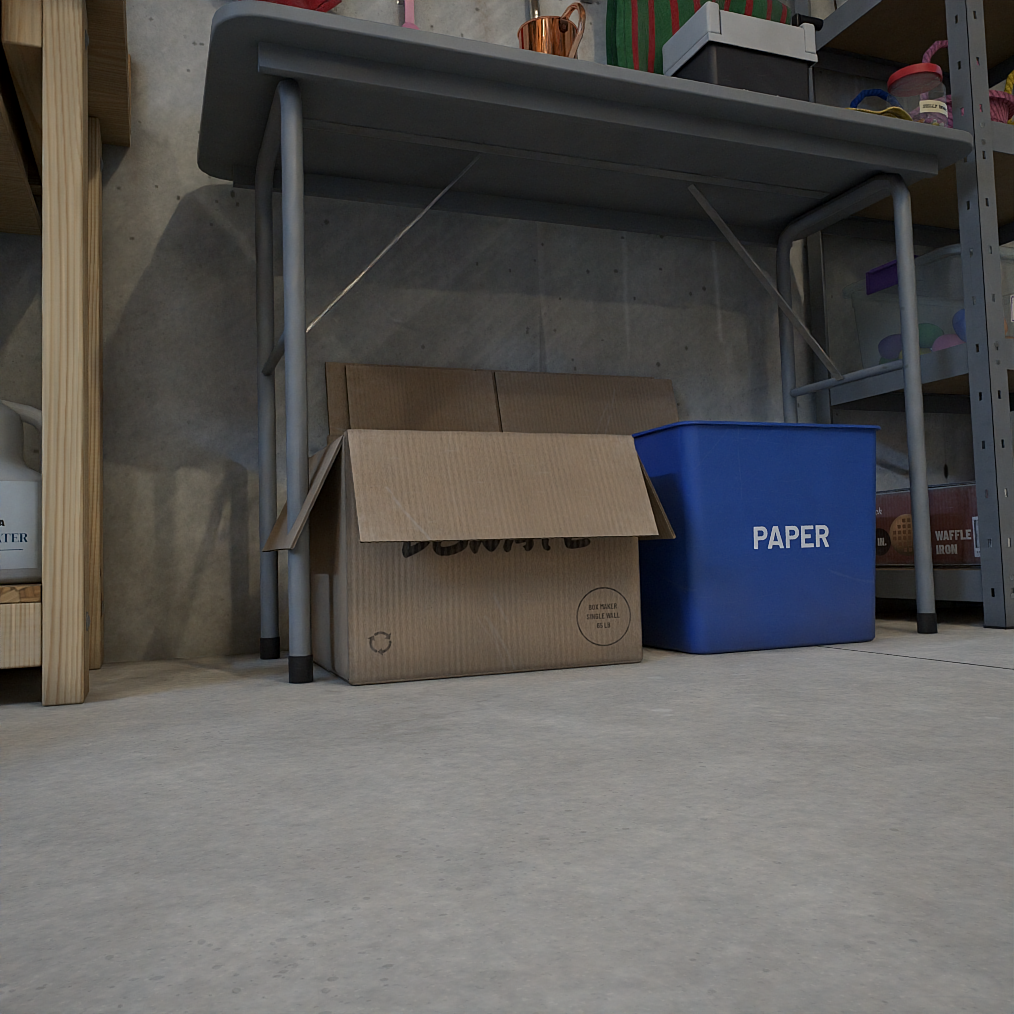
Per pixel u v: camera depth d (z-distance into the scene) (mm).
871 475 1293
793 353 1676
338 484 1042
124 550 1351
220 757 651
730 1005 274
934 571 1532
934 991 279
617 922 339
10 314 1318
